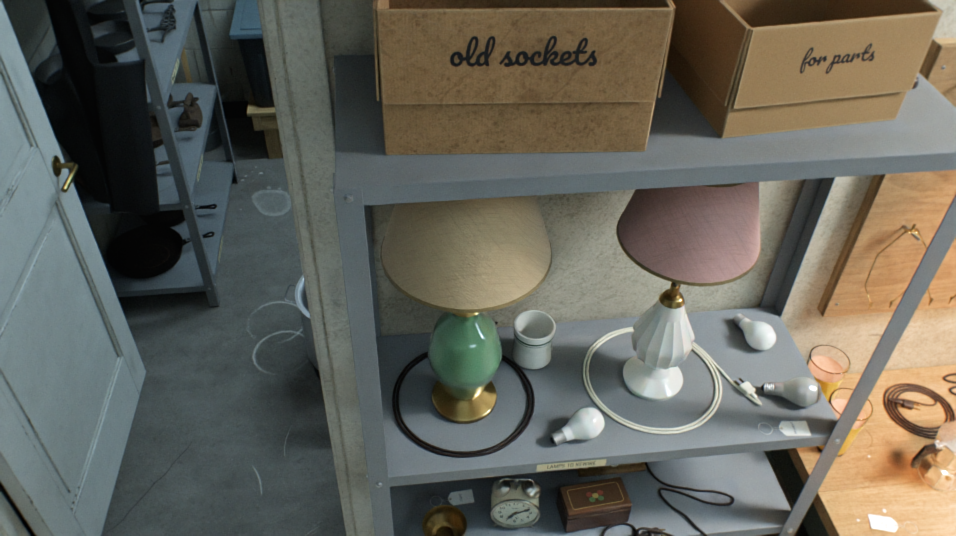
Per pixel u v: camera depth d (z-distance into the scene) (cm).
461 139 106.4
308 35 124.2
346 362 174.5
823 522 173.9
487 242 118.5
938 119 116.9
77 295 252.7
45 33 296.5
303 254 154.8
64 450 238.7
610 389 161.4
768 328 167.3
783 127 113.1
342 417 186.8
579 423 149.4
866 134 113.6
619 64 99.8
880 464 180.9
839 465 180.5
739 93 106.9
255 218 382.1
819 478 163.9
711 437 153.4
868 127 115.0
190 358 317.7
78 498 245.9
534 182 105.2
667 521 176.0
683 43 118.3
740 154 109.3
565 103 103.6
